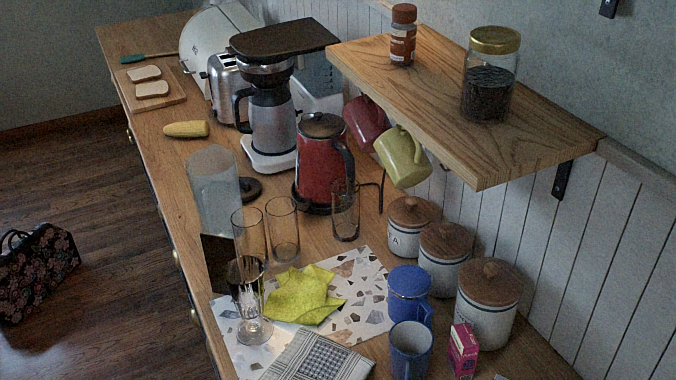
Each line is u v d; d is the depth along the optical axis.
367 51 1.096
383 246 1.341
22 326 2.343
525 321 1.155
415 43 1.019
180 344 2.246
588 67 0.837
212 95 1.778
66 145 3.431
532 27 0.917
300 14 1.828
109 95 3.593
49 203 2.986
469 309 1.049
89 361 2.196
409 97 0.946
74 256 2.575
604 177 0.857
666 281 0.809
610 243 0.885
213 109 1.838
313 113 1.426
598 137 0.834
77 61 3.398
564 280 1.011
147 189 3.059
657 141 0.767
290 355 1.079
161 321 2.340
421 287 1.095
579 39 0.837
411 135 0.984
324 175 1.380
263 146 1.577
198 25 2.074
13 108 3.388
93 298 2.451
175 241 1.375
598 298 0.951
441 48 1.097
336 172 1.385
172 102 1.910
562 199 0.954
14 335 2.308
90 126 3.601
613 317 0.927
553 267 1.029
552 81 0.911
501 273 1.061
